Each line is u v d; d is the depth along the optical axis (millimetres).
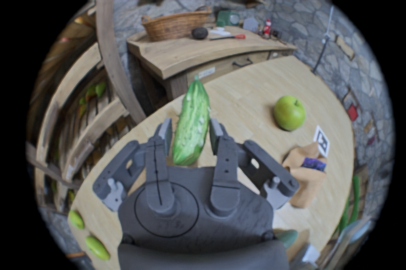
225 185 54
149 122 236
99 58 117
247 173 97
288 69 400
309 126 263
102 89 333
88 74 313
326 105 336
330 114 314
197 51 298
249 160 99
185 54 287
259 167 84
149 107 1044
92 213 124
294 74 389
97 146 455
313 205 170
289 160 197
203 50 303
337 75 578
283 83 332
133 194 51
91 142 235
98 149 465
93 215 122
